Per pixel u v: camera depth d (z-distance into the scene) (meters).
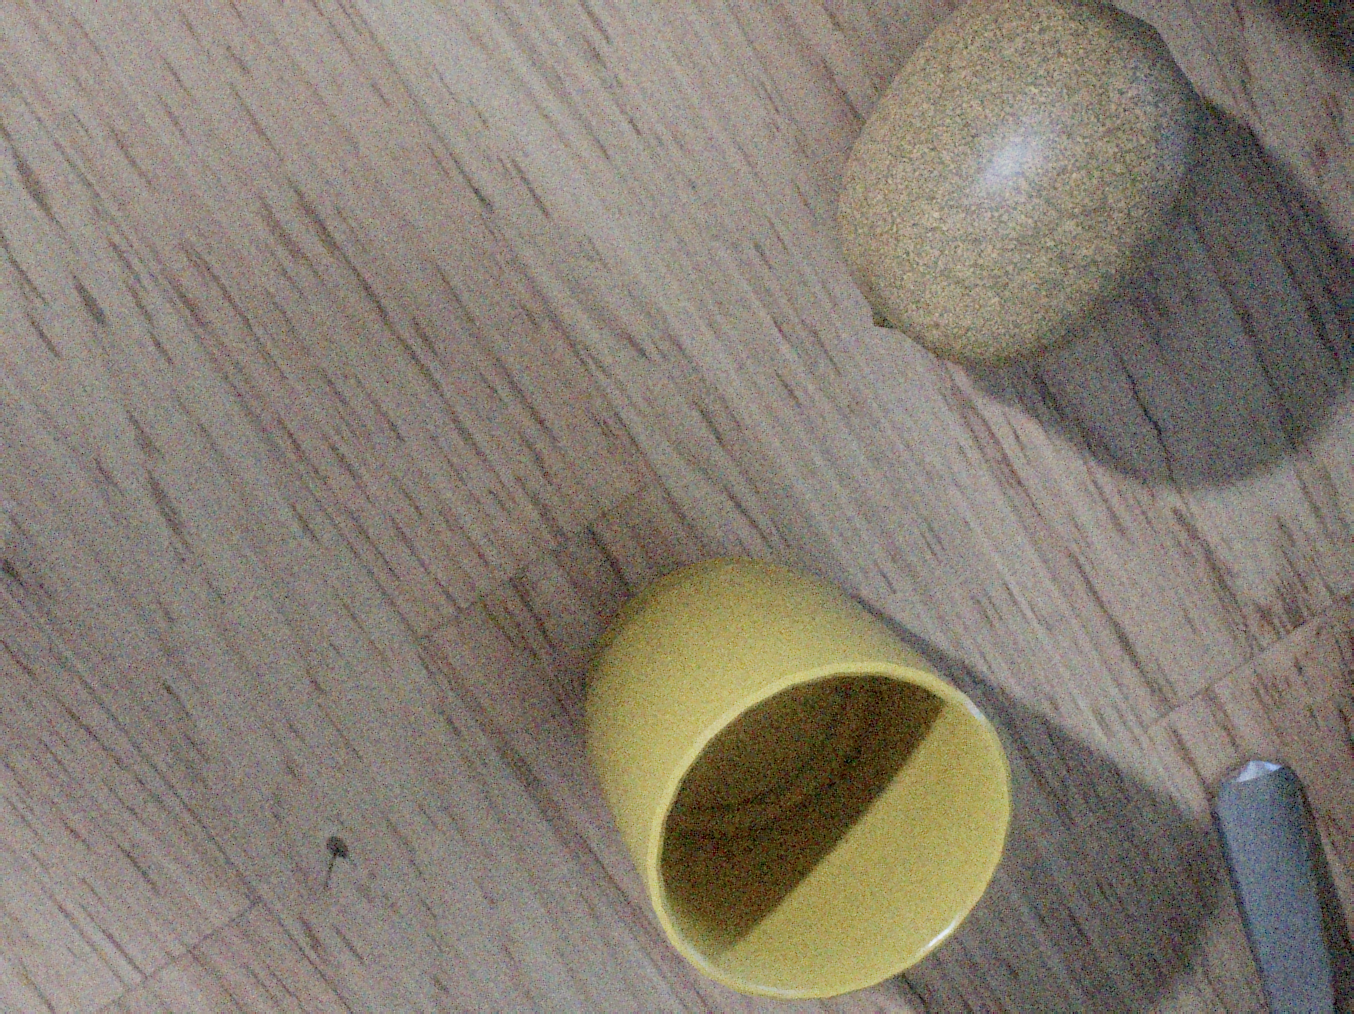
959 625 0.413
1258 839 0.435
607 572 0.396
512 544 0.391
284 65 0.355
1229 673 0.427
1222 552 0.418
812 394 0.391
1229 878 0.437
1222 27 0.382
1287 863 0.436
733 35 0.367
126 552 0.378
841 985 0.375
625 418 0.387
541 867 0.414
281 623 0.388
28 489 0.371
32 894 0.397
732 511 0.396
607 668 0.388
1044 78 0.336
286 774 0.398
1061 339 0.347
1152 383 0.403
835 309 0.387
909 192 0.345
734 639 0.368
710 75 0.368
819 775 0.410
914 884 0.384
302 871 0.405
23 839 0.393
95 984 0.406
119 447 0.372
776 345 0.387
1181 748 0.431
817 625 0.367
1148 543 0.414
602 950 0.423
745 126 0.373
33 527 0.374
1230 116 0.388
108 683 0.386
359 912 0.410
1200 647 0.424
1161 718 0.428
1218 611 0.422
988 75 0.340
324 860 0.405
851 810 0.403
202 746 0.393
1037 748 0.425
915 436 0.398
